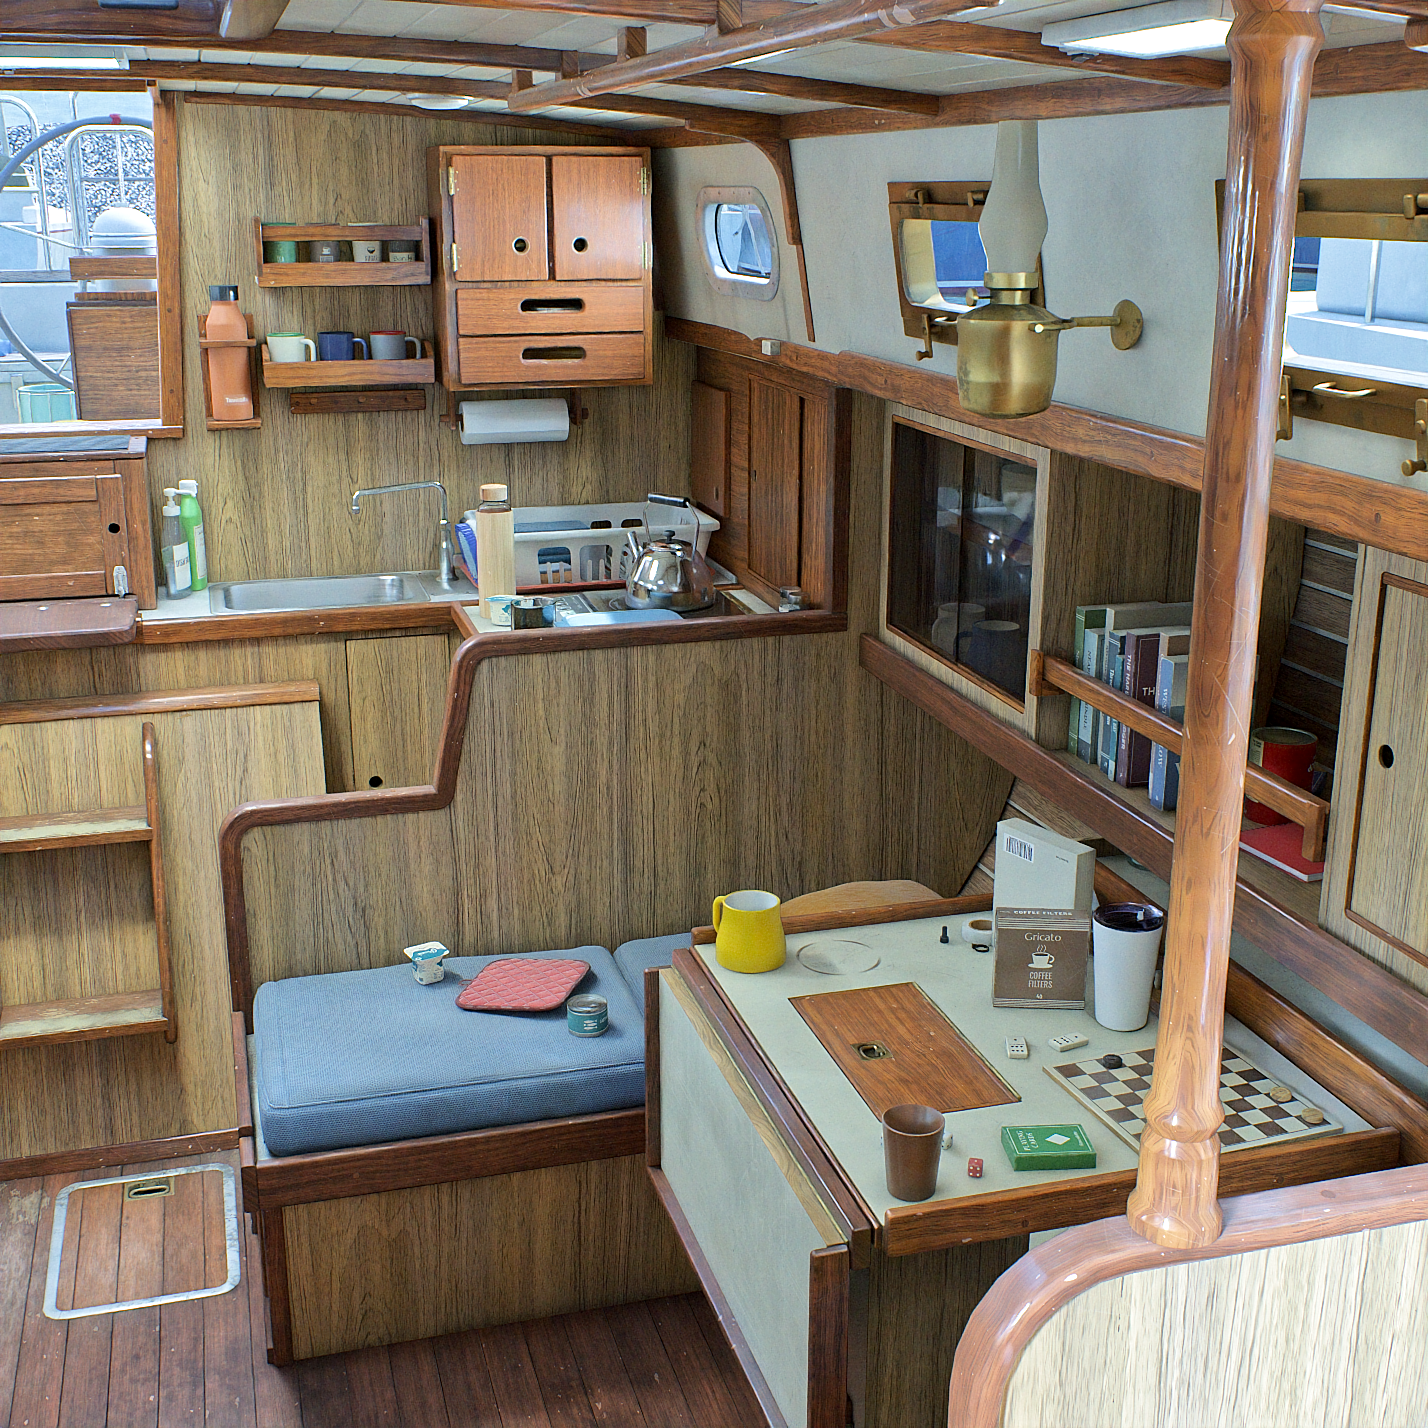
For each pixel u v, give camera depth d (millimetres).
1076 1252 1120
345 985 2925
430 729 3664
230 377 3610
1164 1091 1103
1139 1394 1163
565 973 2910
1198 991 1076
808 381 3254
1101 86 1940
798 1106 2092
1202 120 1789
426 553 3924
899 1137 1868
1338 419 1674
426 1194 2677
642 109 2914
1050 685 2506
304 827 2929
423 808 2972
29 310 6310
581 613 3165
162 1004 3258
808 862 3210
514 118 3716
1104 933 2241
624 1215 2813
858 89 2321
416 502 3886
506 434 3792
